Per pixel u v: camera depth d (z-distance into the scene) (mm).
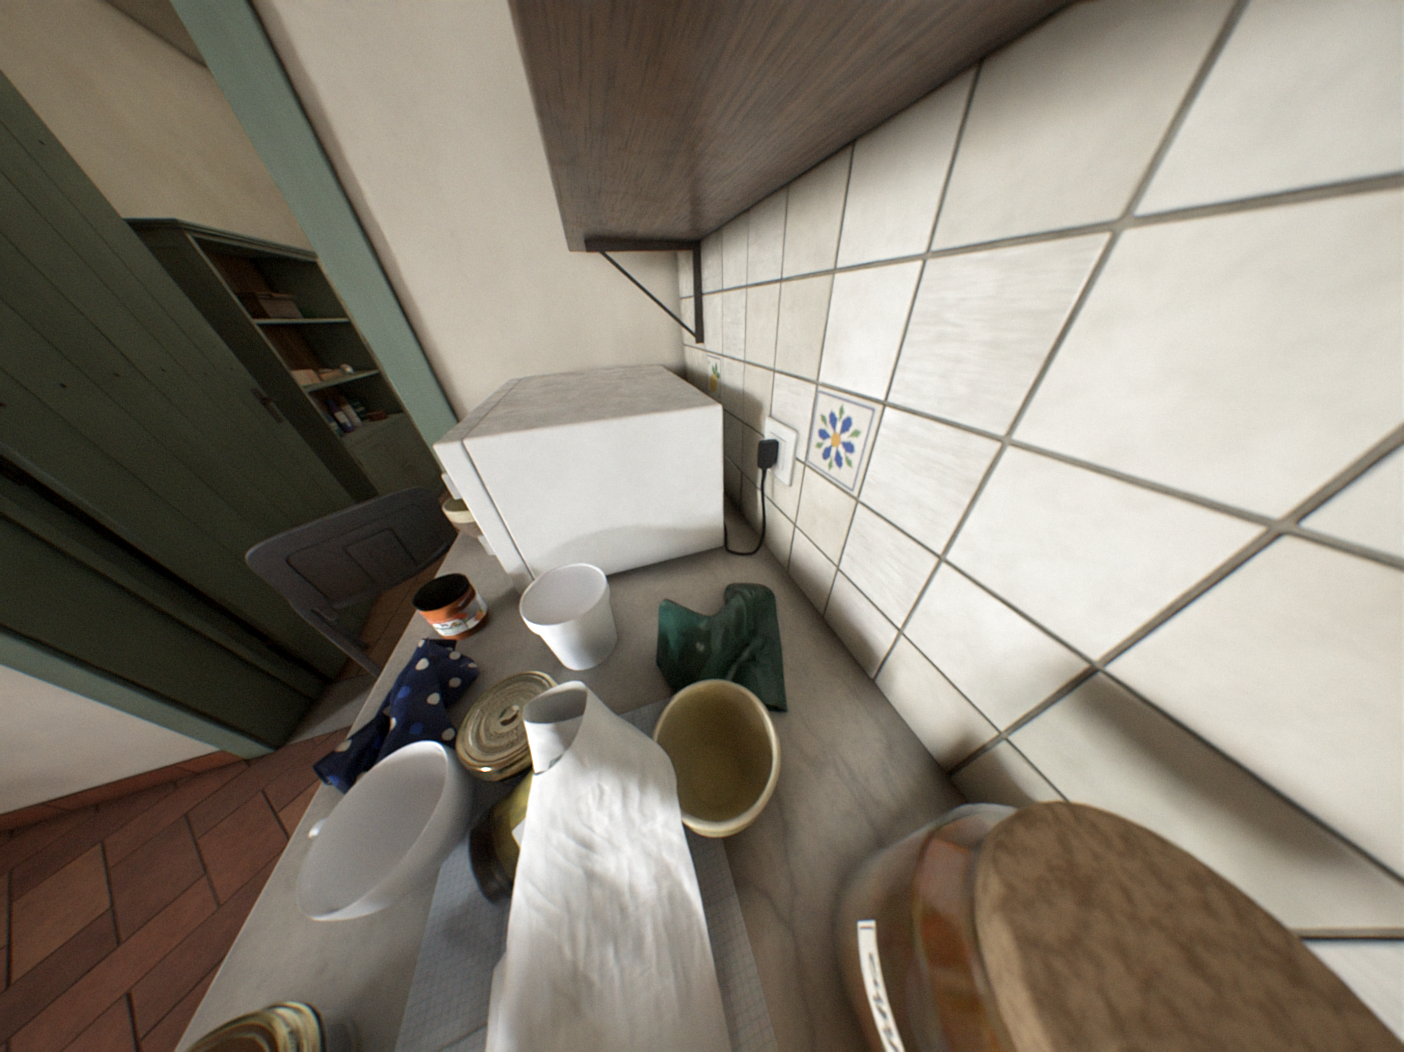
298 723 1168
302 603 940
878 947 147
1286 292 101
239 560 1087
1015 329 172
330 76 448
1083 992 81
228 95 422
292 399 1645
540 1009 176
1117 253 133
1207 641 132
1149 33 113
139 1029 642
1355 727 104
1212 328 115
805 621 443
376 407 2387
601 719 238
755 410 505
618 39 138
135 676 817
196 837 903
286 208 2122
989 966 94
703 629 343
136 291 1034
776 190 337
